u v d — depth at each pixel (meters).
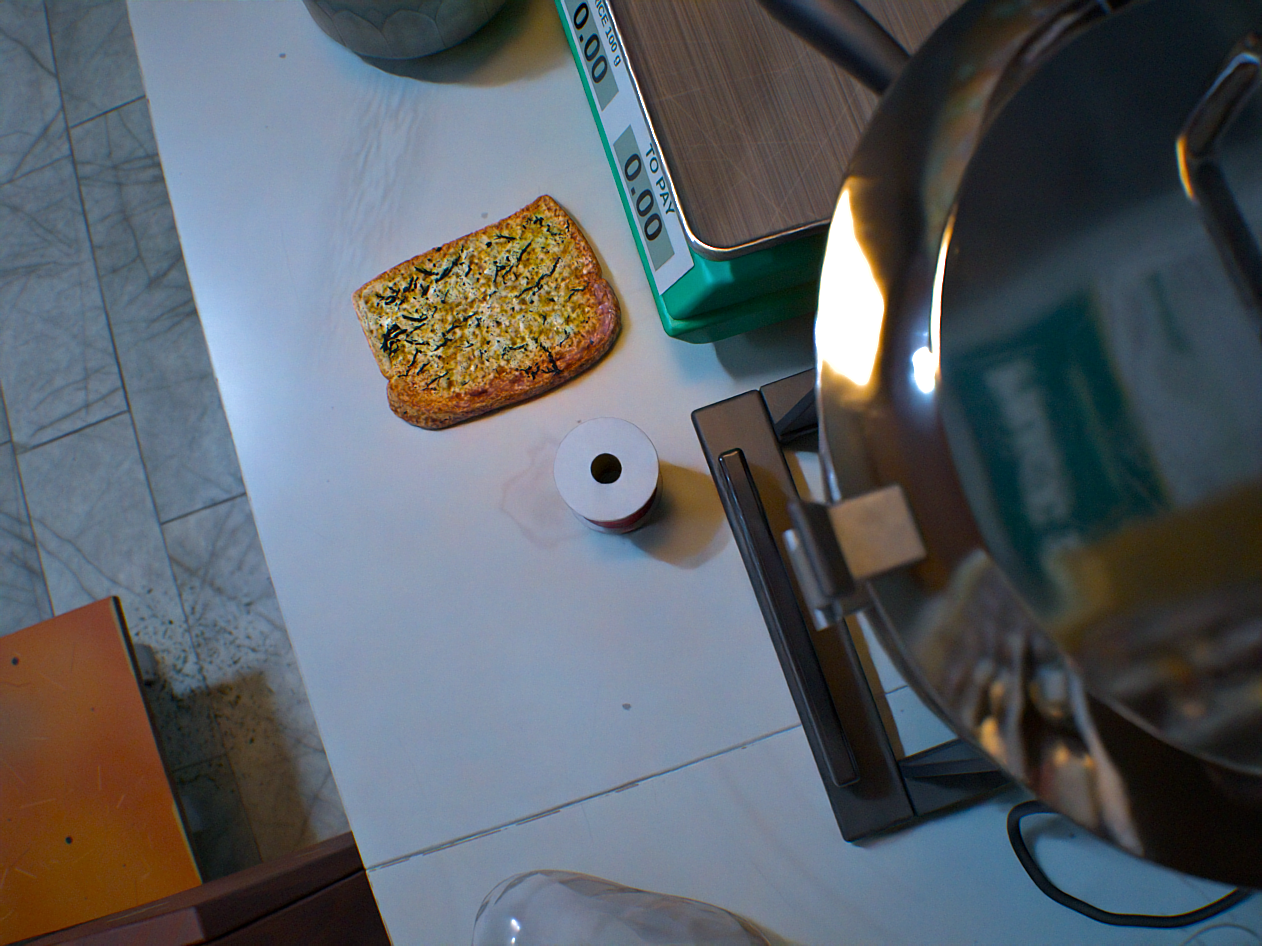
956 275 0.292
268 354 0.659
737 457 0.592
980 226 0.294
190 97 0.687
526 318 0.644
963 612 0.284
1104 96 0.298
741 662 0.622
